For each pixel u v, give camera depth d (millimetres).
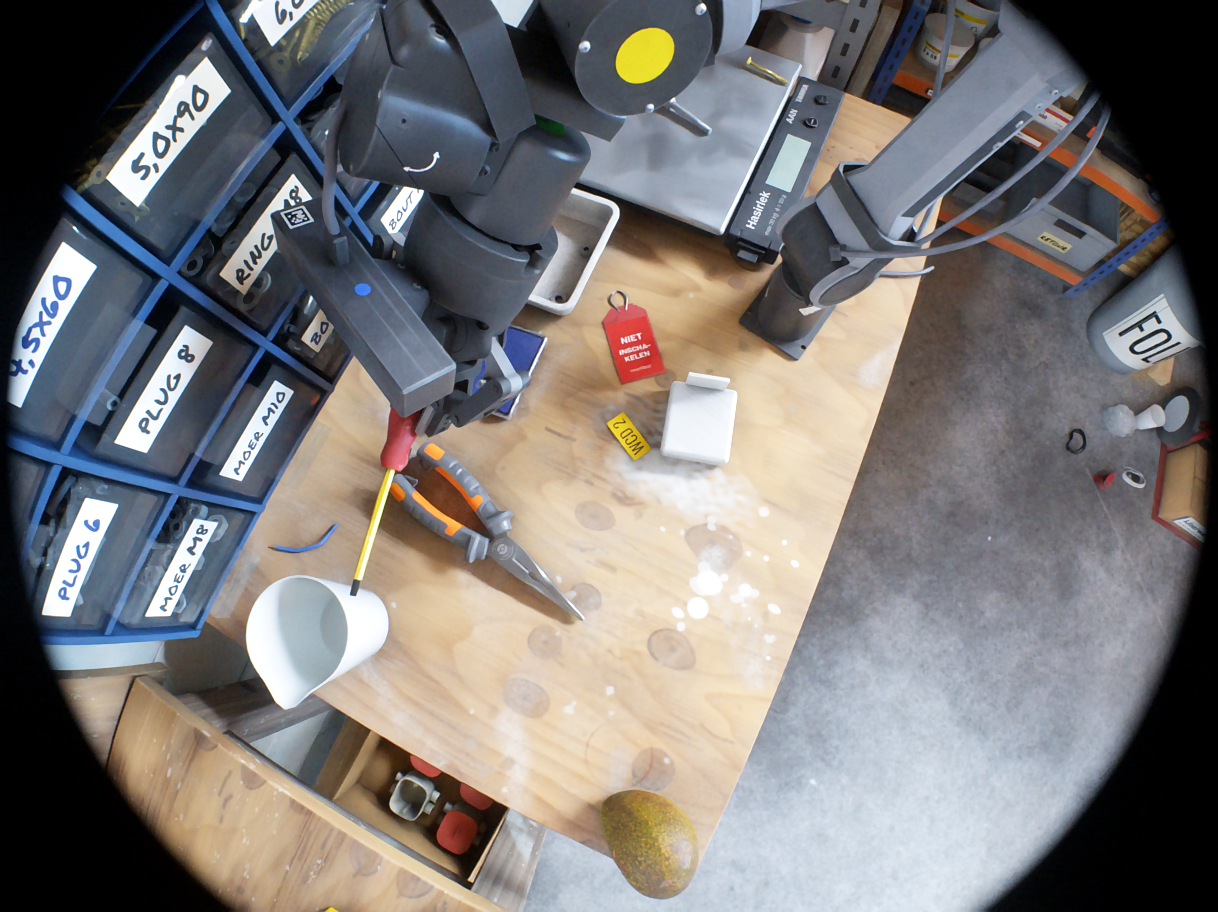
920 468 1394
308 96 255
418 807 988
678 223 589
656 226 606
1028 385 1449
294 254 243
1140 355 1321
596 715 475
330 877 436
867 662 1271
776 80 611
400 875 438
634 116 598
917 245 390
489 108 192
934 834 1154
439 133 193
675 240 600
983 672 1253
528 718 475
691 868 376
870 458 1404
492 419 549
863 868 1141
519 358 554
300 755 1010
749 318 569
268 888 430
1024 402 1436
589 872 1159
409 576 510
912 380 1459
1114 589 1291
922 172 346
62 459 205
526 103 198
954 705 1235
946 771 1194
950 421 1426
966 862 1128
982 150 322
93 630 257
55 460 201
